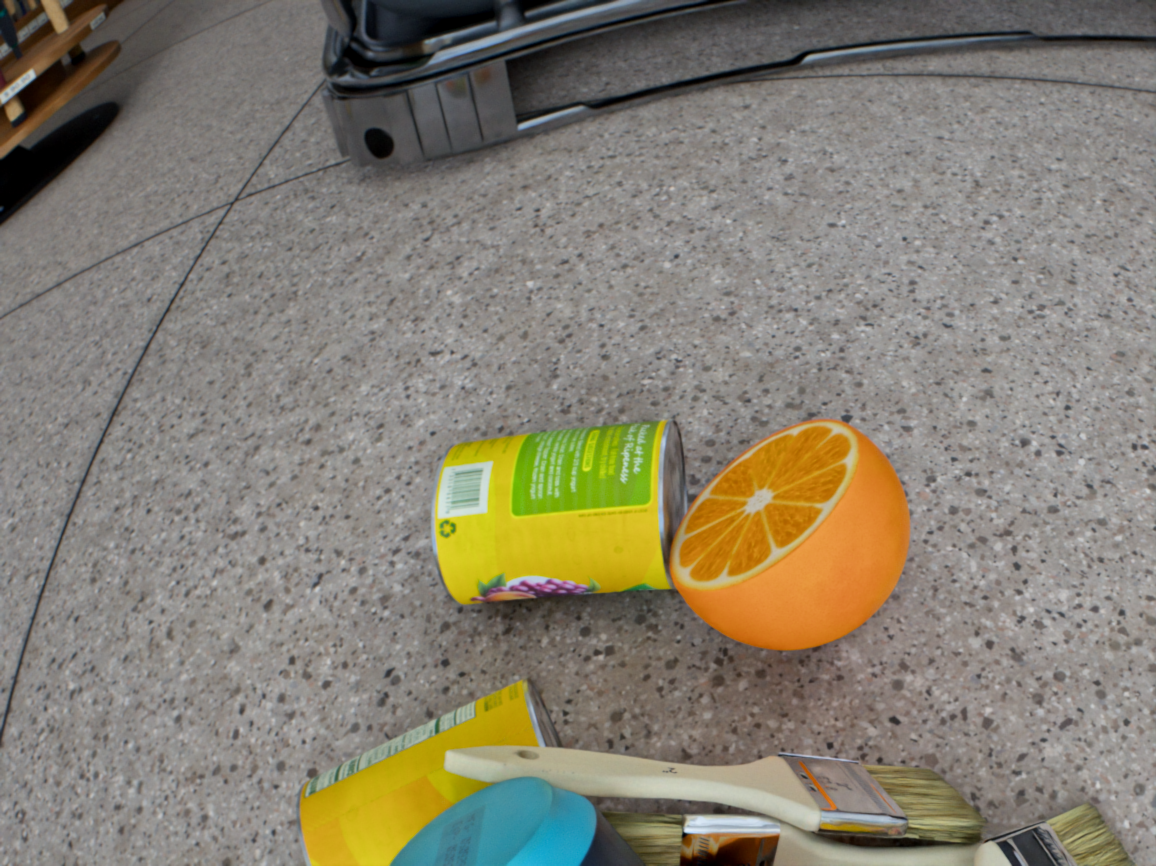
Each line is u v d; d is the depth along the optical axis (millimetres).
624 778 312
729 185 565
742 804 334
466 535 362
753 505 373
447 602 423
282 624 415
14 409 484
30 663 397
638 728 405
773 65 635
